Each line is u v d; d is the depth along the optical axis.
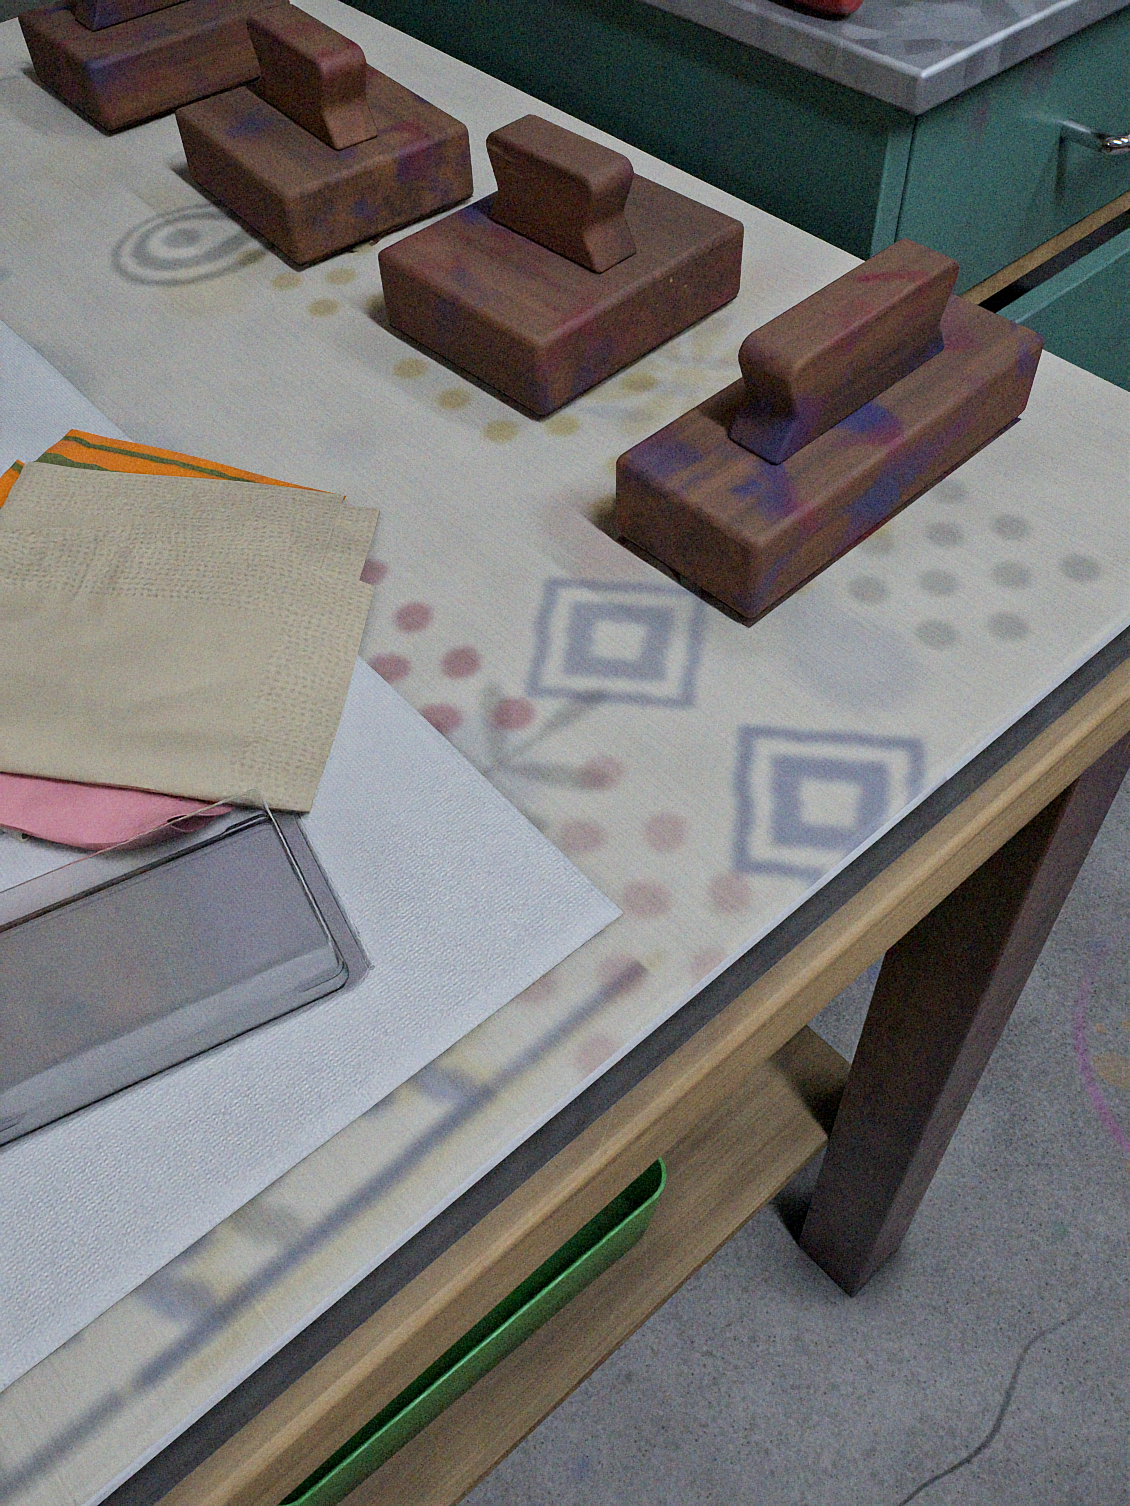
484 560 0.444
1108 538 0.441
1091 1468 0.990
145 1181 0.310
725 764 0.385
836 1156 0.938
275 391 0.509
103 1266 0.298
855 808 0.374
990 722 0.392
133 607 0.409
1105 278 0.811
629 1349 1.054
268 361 0.522
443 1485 0.802
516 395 0.489
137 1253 0.299
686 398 0.498
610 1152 0.336
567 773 0.385
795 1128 0.937
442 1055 0.329
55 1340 0.288
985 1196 1.122
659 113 0.714
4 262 0.576
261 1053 0.330
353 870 0.364
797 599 0.428
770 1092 0.955
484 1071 0.326
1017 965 0.695
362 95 0.553
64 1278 0.296
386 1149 0.314
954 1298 1.070
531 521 0.456
